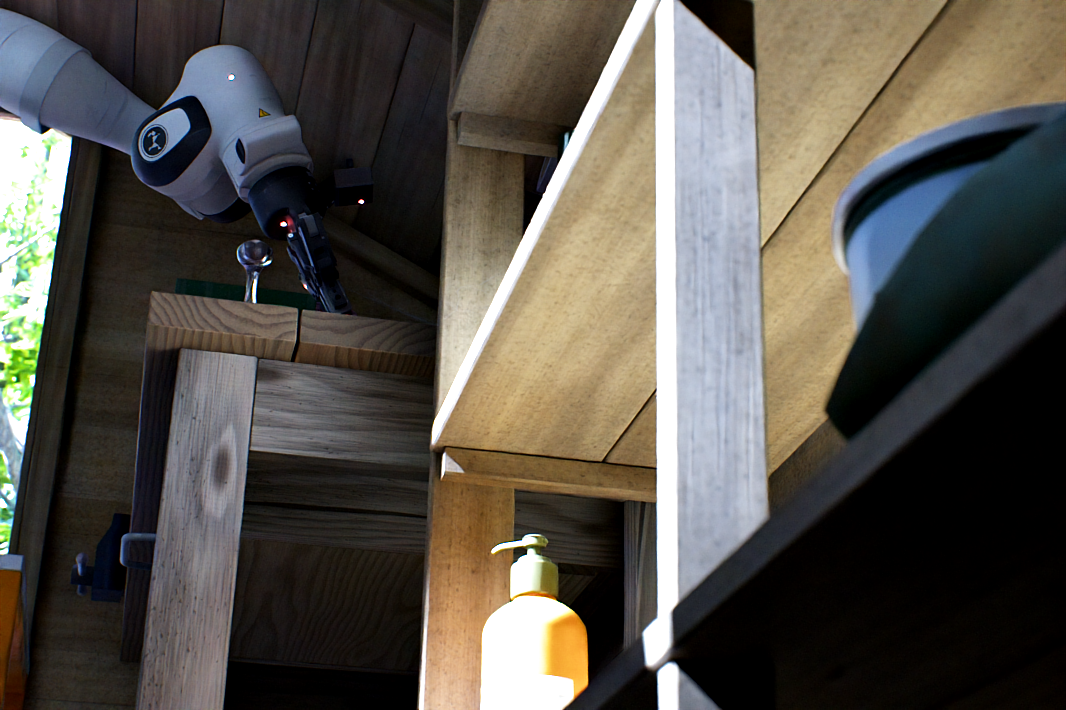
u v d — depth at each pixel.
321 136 2.876
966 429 0.515
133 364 2.912
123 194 3.030
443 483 1.473
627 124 1.011
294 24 2.656
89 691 2.686
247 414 1.596
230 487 1.565
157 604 1.509
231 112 1.950
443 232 1.581
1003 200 0.524
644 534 1.639
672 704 0.745
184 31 2.814
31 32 2.082
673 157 0.854
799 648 0.733
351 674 2.618
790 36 0.930
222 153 1.956
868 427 0.560
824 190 1.074
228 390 1.601
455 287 1.549
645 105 0.993
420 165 2.806
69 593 2.739
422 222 2.944
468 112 1.603
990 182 0.534
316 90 2.773
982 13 0.908
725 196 0.852
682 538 0.775
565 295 1.211
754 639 0.722
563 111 1.598
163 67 2.934
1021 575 0.638
